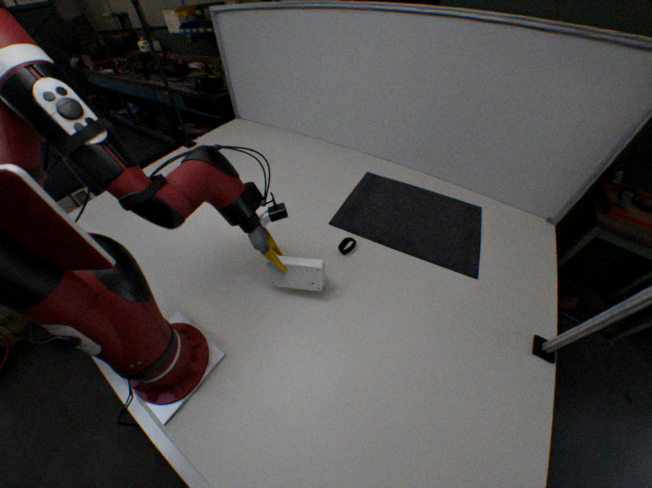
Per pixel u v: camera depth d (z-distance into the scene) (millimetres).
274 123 1460
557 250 1571
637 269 1300
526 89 706
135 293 391
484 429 481
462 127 905
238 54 1250
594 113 637
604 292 1517
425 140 1029
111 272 364
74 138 299
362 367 587
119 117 3409
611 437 974
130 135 3325
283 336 642
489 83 757
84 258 268
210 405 525
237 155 1259
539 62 643
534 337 608
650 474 858
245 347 621
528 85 696
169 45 2607
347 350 616
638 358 1209
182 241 867
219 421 503
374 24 829
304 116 1305
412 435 484
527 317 654
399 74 906
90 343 339
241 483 428
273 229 901
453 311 679
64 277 293
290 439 484
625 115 595
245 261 807
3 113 340
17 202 196
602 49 543
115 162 337
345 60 982
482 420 493
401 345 621
